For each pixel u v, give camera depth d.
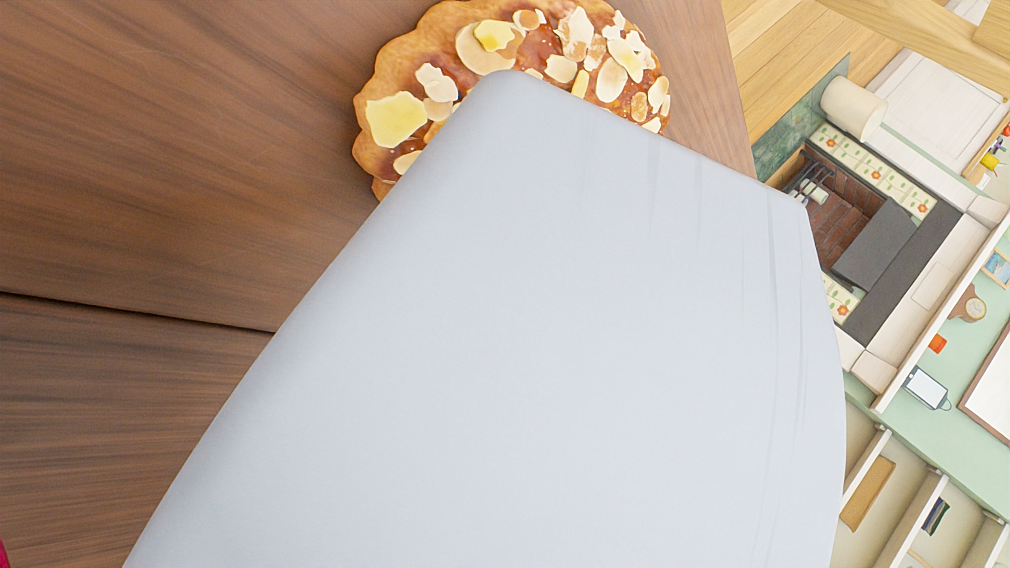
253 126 0.094
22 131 0.073
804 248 0.095
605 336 0.058
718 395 0.069
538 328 0.053
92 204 0.083
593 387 0.056
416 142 0.112
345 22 0.096
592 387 0.056
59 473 0.103
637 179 0.070
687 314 0.068
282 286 0.117
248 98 0.091
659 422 0.062
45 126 0.074
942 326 2.144
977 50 0.317
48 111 0.074
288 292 0.119
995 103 2.670
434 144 0.053
